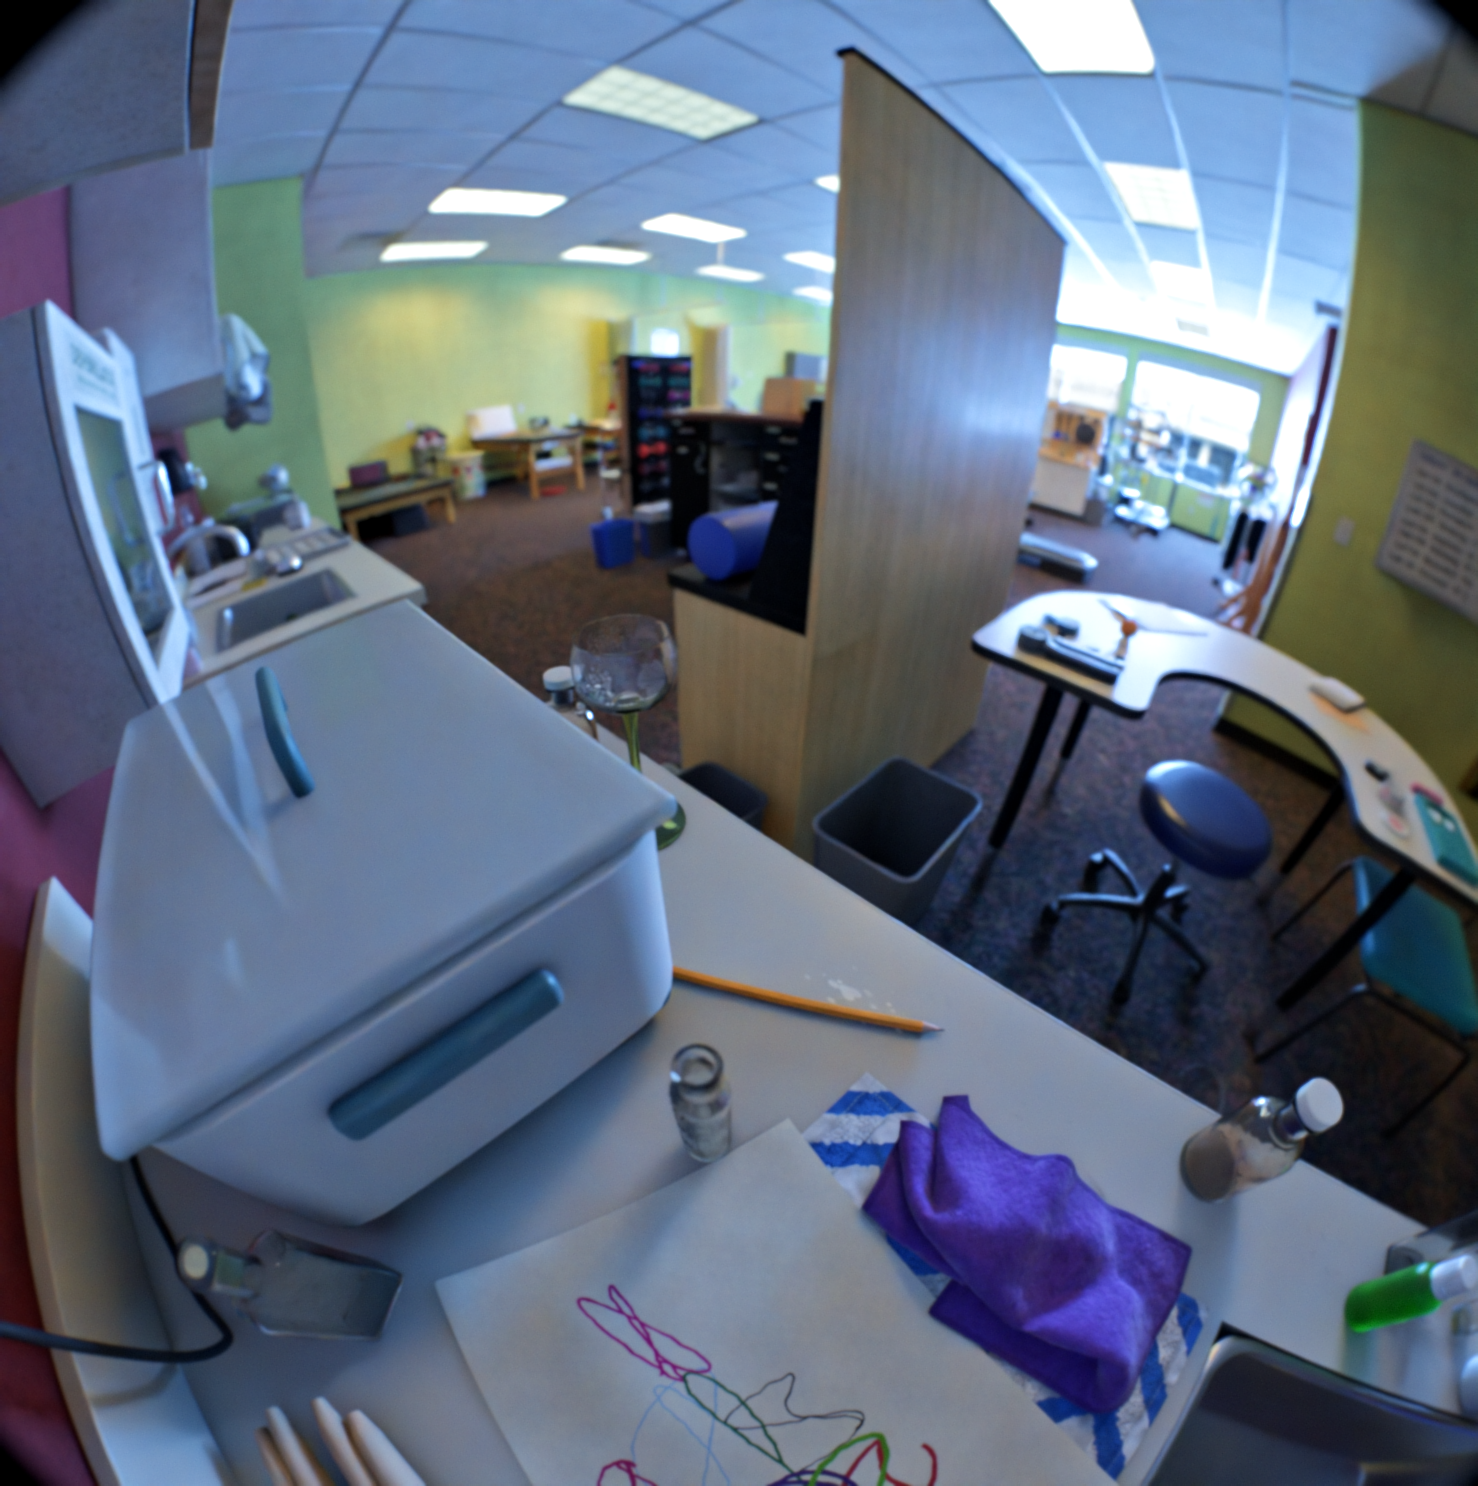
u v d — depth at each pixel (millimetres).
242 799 203
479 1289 182
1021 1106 274
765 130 2350
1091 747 2194
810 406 848
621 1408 143
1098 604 1503
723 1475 119
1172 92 1012
